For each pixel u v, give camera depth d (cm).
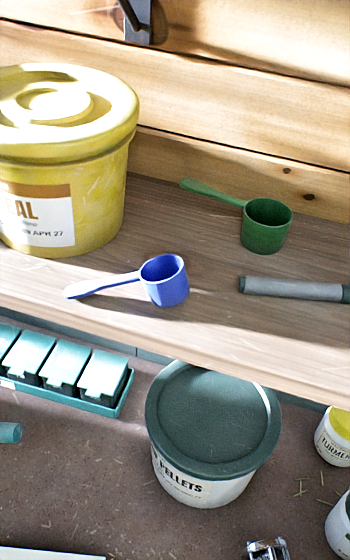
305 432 73.1
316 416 75.3
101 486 64.5
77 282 43.3
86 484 64.5
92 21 47.5
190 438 56.7
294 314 42.7
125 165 44.4
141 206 52.7
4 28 50.8
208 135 51.9
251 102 48.1
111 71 50.4
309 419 74.8
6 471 64.9
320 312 43.2
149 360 79.9
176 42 46.5
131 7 42.6
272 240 46.7
